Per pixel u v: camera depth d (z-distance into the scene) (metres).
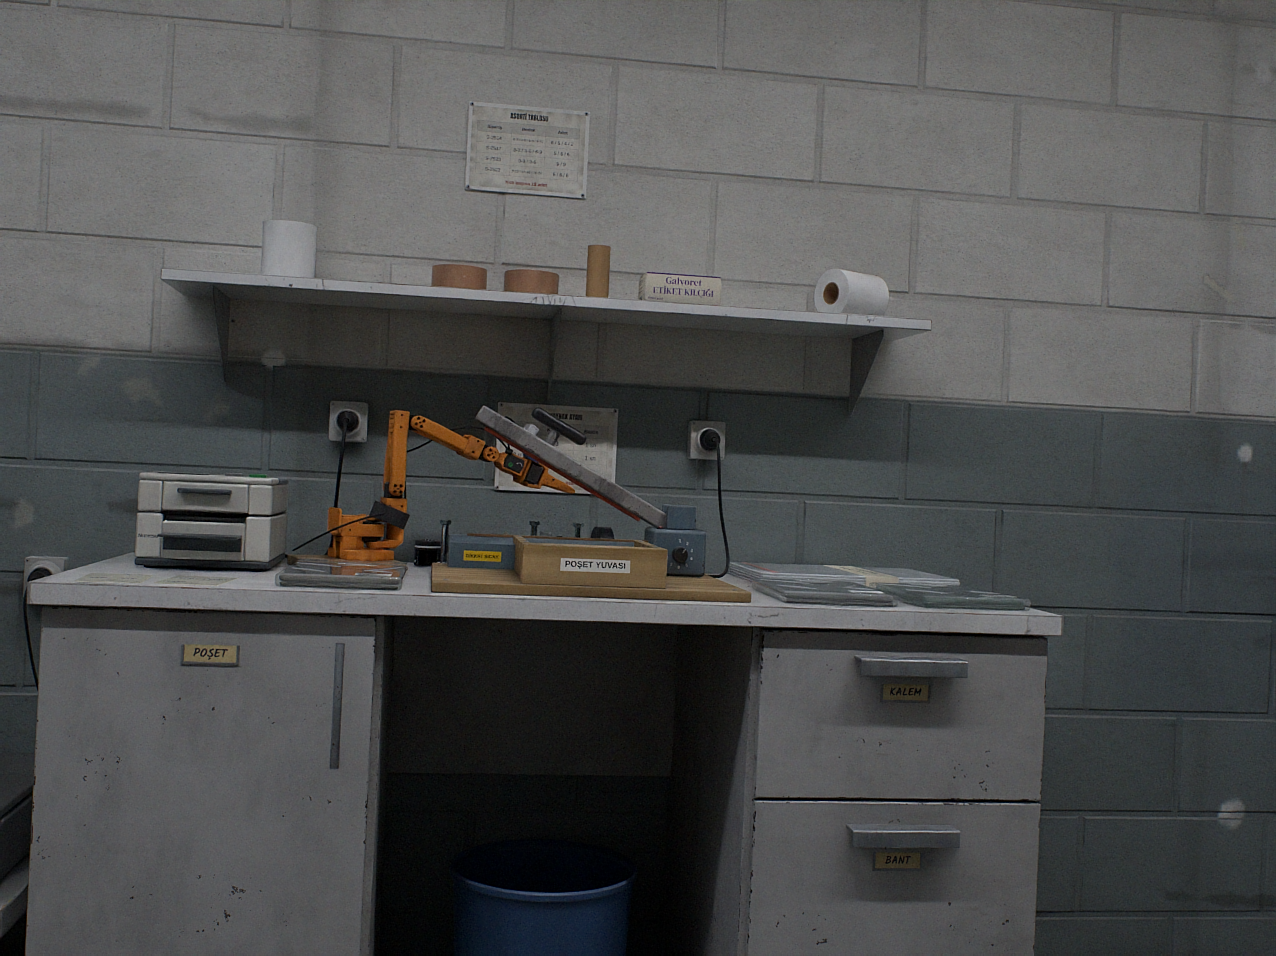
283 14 2.434
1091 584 2.668
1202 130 2.704
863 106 2.597
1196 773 2.704
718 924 2.069
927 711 1.969
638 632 2.502
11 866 1.965
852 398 2.570
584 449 2.511
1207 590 2.706
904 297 2.612
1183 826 2.699
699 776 2.261
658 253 2.536
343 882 1.843
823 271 2.585
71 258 2.378
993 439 2.638
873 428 2.601
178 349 2.406
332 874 1.841
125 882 1.800
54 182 2.374
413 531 2.469
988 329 2.635
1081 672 2.667
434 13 2.473
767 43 2.568
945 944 1.973
